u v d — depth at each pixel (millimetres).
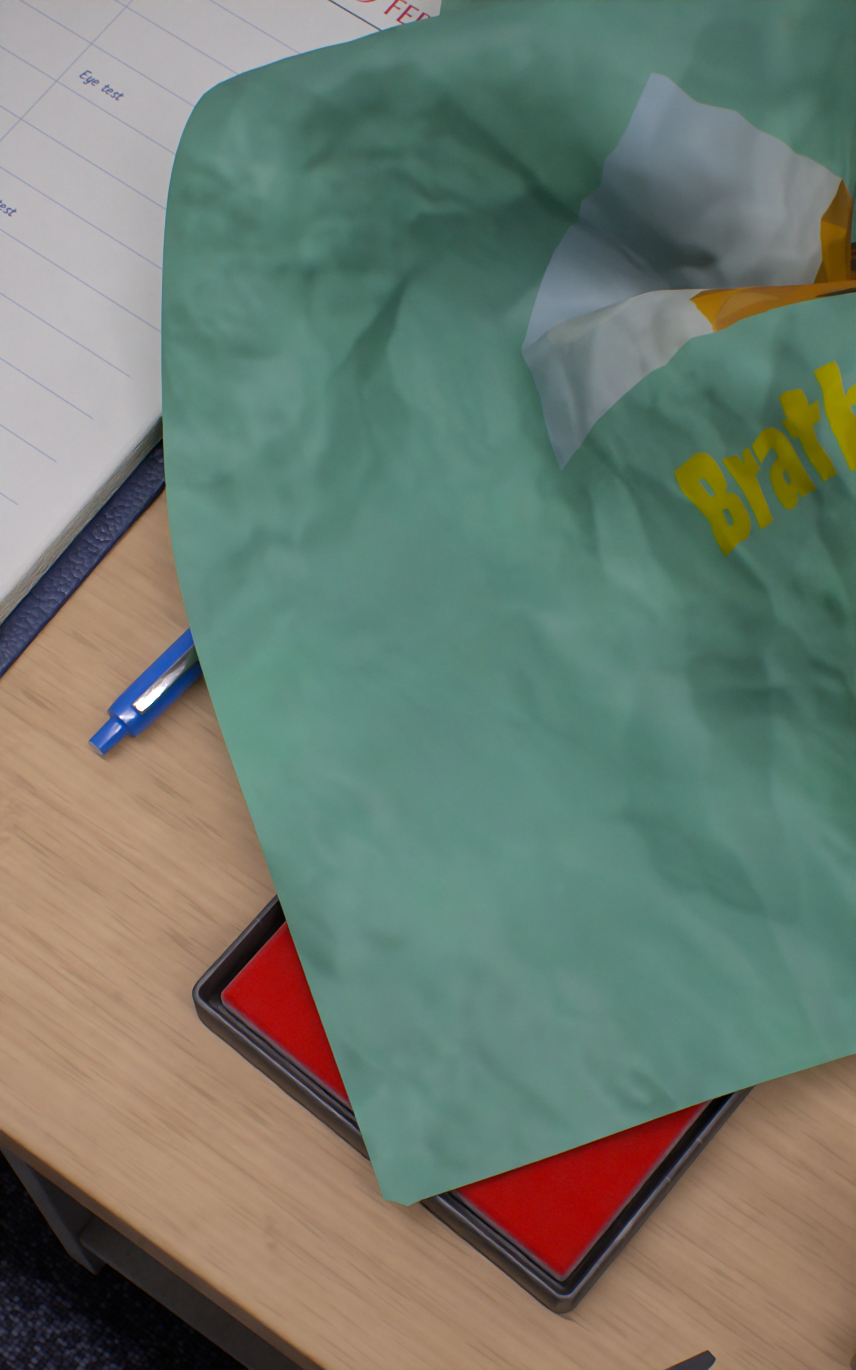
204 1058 620
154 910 634
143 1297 1332
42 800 646
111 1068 619
